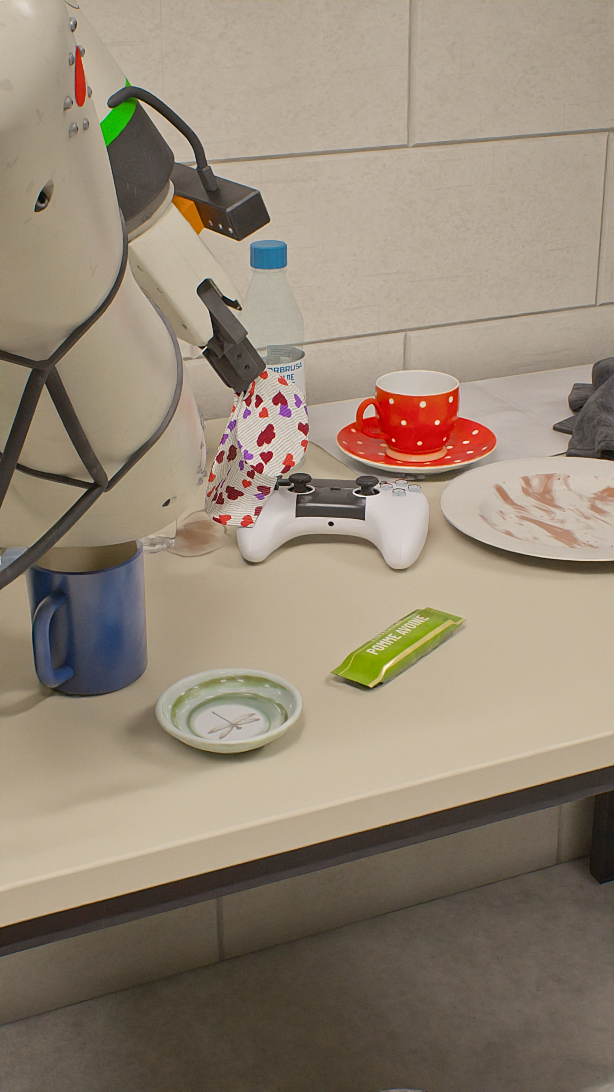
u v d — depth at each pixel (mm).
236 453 1141
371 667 997
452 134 1530
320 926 1879
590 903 1937
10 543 891
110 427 738
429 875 1921
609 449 1364
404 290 1577
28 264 554
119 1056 1691
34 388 628
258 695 968
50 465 761
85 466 727
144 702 984
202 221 1035
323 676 1014
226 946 1829
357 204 1517
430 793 900
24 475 786
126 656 990
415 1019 1741
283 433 1128
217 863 854
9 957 1703
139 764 913
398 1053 1690
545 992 1781
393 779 894
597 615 1095
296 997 1778
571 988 1787
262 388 1124
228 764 912
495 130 1548
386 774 899
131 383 723
